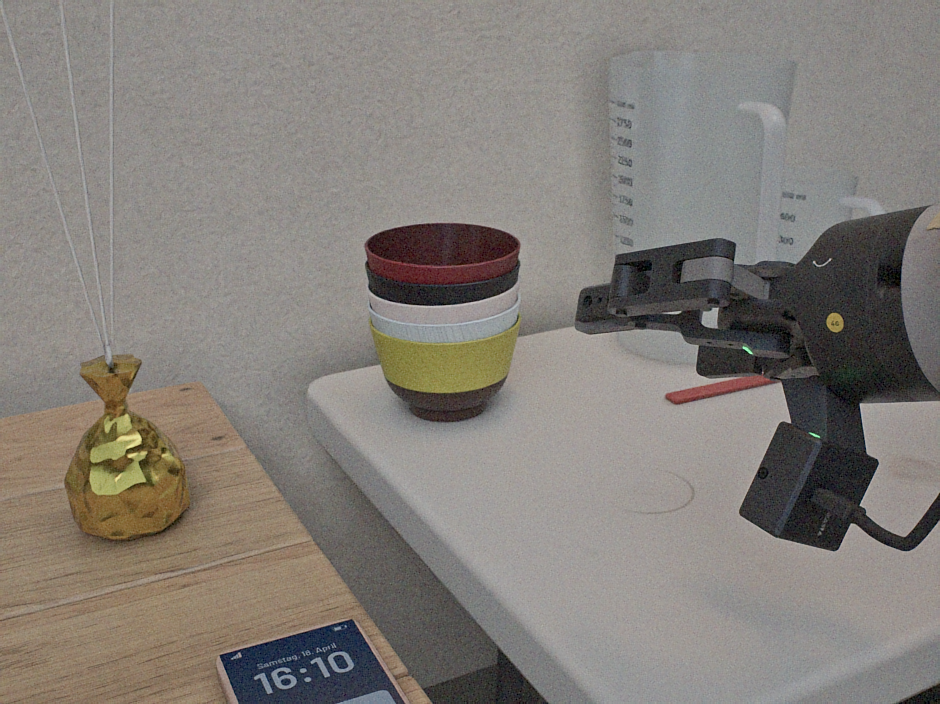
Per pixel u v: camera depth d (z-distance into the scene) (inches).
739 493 26.99
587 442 29.91
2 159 29.16
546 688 21.73
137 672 19.31
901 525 25.34
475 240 32.41
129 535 23.41
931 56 44.84
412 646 41.56
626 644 21.22
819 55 41.88
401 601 40.60
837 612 22.08
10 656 19.73
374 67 33.45
